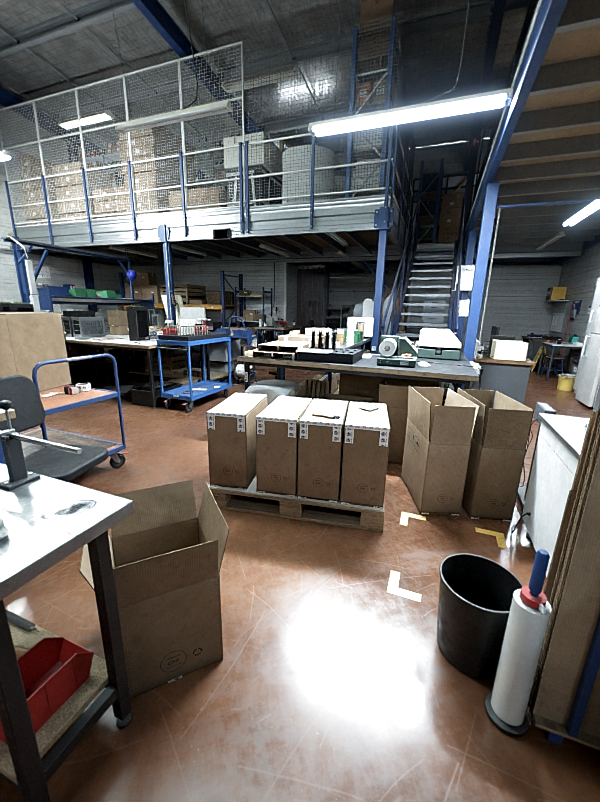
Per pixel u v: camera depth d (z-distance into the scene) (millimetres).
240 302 10455
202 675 1296
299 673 1311
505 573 1398
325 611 1582
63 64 7520
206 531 1451
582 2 1782
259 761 1054
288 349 3527
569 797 991
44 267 9537
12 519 887
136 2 5473
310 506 2420
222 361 6154
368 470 2099
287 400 2569
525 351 4376
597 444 931
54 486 1052
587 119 2738
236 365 6010
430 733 1134
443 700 1231
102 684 1073
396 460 3139
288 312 10352
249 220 6306
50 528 856
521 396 4515
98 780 1003
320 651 1397
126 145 7335
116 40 6805
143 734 1113
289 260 9832
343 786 1003
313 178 5714
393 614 1575
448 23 5850
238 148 6468
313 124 2979
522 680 1087
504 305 9587
